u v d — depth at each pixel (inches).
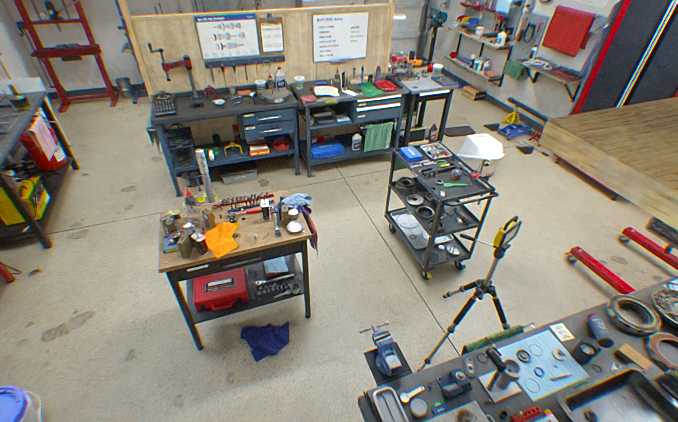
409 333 103.11
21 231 122.28
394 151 116.20
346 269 121.28
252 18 136.17
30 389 89.10
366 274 119.76
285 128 148.04
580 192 158.32
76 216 139.48
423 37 280.60
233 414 85.57
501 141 193.23
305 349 98.70
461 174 108.17
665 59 125.87
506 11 199.14
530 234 136.55
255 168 158.40
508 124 209.40
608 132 9.38
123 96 228.57
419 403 54.36
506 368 55.35
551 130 9.92
